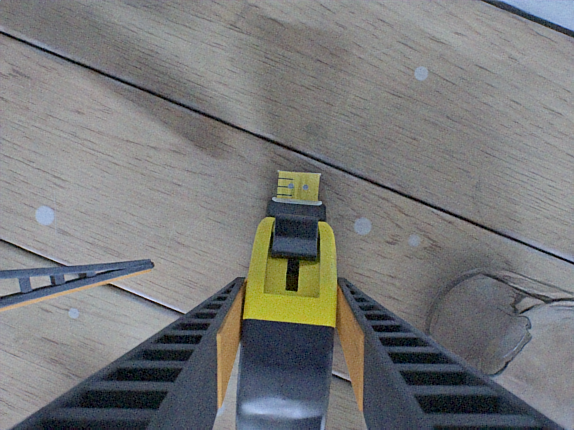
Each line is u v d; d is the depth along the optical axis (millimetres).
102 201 248
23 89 245
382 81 237
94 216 249
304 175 234
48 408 66
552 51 232
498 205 239
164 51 240
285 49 237
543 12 232
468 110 236
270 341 143
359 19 234
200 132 243
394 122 238
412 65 235
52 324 255
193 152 244
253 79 239
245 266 248
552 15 231
